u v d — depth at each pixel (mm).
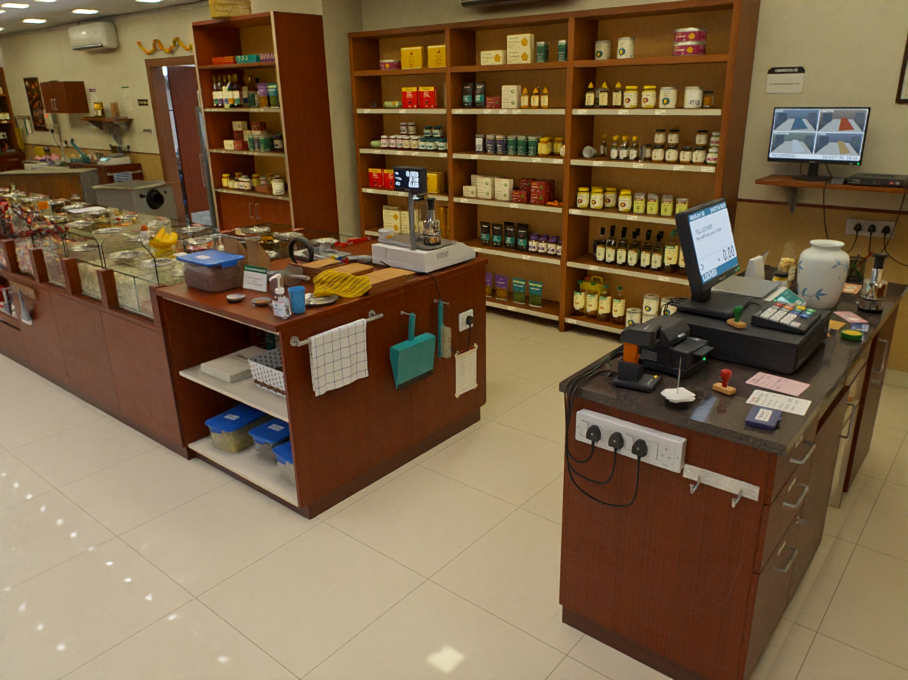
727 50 4262
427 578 2625
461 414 3714
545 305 5474
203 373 3313
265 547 2824
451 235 5674
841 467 2944
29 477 3383
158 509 3099
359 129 6040
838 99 3972
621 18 4617
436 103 5543
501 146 5205
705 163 4349
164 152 8793
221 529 2947
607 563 2182
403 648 2298
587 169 5013
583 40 4630
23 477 3384
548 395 4162
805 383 2051
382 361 3150
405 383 3201
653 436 1905
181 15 7751
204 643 2337
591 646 2290
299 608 2486
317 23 5731
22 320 4358
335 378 2866
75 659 2282
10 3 7312
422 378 3294
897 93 3774
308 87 5789
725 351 2209
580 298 5138
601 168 5011
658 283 4974
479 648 2292
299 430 2846
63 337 4092
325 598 2533
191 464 3470
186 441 3470
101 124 9615
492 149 5265
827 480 2463
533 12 5029
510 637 2335
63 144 10561
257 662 2254
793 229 4314
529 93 5216
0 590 2610
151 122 8775
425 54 5733
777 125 4056
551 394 4174
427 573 2652
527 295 5746
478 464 3414
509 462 3426
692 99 4221
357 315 2970
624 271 4768
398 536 2876
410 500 3126
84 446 3672
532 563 2695
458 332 3547
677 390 1921
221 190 6522
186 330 3331
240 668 2232
